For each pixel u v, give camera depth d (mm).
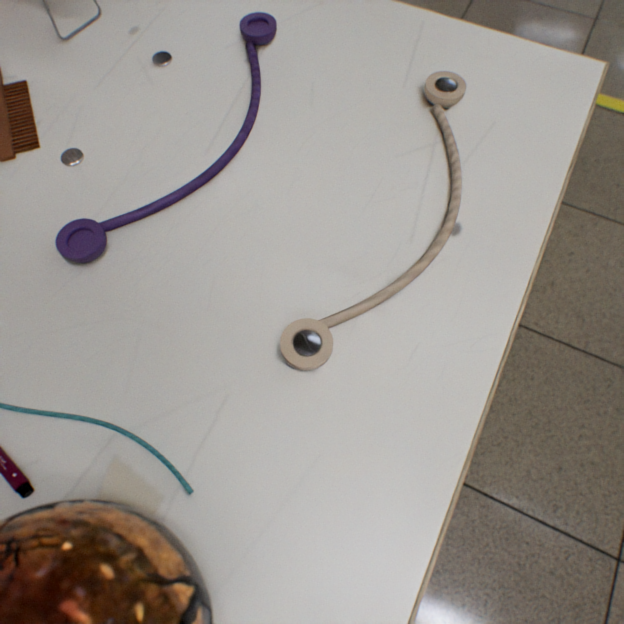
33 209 376
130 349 326
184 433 302
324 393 312
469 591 1013
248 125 401
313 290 343
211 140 404
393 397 310
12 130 406
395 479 289
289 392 312
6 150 395
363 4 478
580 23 1778
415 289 343
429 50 449
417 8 475
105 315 337
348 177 386
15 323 335
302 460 294
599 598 1006
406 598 263
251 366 320
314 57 446
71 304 341
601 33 1754
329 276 348
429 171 388
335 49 451
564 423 1160
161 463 294
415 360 321
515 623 989
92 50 453
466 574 1027
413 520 279
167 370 319
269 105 421
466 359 321
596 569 1028
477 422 303
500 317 333
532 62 441
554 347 1242
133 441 300
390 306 338
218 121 413
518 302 338
